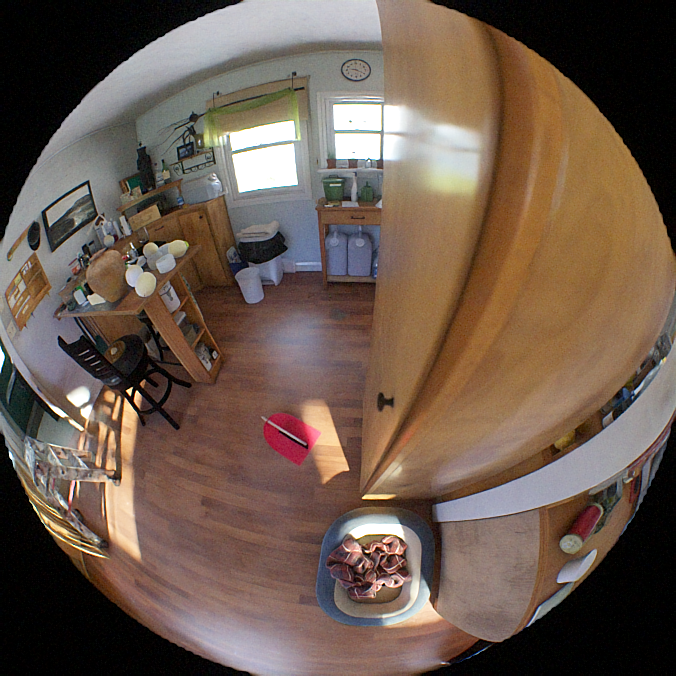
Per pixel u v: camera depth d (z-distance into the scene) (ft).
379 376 1.855
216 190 5.962
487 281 0.372
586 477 0.673
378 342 2.066
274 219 7.261
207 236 6.515
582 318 0.350
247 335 6.392
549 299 0.337
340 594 2.015
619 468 0.400
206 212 5.955
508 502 1.432
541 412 0.703
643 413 0.335
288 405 4.868
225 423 4.545
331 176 6.066
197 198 5.872
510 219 0.275
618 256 0.212
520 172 0.218
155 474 3.542
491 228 0.337
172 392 5.055
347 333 6.307
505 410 0.678
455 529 2.340
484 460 1.239
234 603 1.890
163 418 4.526
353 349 5.909
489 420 0.739
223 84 3.585
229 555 2.636
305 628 1.644
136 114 3.217
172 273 3.345
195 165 5.649
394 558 2.434
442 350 0.611
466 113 0.257
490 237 0.346
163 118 4.010
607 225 0.185
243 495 3.503
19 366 1.582
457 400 0.629
